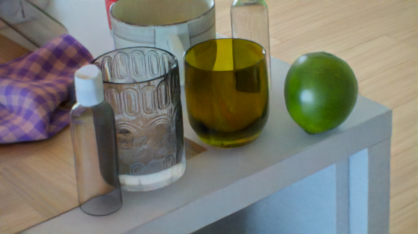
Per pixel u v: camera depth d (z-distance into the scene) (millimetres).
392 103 3122
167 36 1144
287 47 3499
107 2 1302
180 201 993
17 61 1277
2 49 1314
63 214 985
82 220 975
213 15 1177
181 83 1140
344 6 3769
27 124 1103
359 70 3322
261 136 1089
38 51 1231
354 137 1100
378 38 3520
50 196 1011
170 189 1012
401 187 2726
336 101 1050
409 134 2959
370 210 1155
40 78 1216
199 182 1020
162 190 1012
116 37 1176
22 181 1038
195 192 1005
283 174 1053
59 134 1116
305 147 1065
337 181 1146
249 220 1296
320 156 1077
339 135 1085
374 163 1134
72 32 1349
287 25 3653
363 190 1146
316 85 1048
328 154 1084
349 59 3395
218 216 1017
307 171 1073
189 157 1059
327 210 1172
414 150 2882
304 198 1197
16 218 981
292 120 1115
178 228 991
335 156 1091
